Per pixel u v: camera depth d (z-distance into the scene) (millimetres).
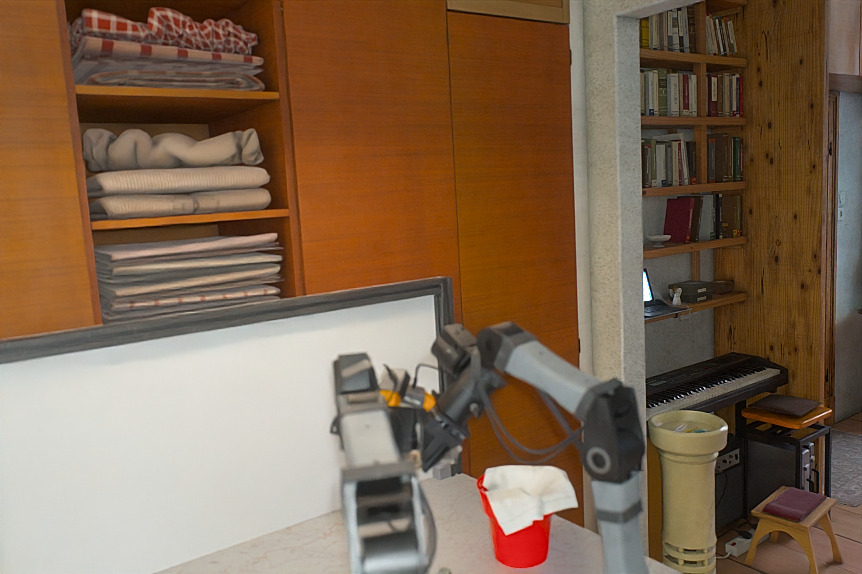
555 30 2289
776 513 2978
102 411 1482
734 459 3430
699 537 2644
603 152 2362
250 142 1804
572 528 1666
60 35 1505
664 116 3279
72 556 1468
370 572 732
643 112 3197
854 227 4790
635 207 2379
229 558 1616
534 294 2320
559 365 1099
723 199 3691
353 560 733
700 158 3447
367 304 1799
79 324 1548
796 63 3399
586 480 2538
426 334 1965
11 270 1467
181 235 2238
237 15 1956
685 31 3331
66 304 1531
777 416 3355
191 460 1601
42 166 1486
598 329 2474
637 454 1034
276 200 1889
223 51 1888
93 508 1485
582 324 2467
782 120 3487
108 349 1480
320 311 1721
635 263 2400
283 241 1884
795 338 3565
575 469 2495
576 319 2443
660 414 2788
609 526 1036
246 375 1663
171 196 1692
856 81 4041
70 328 1539
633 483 1035
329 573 1527
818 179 3380
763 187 3607
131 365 1510
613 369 2439
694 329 3838
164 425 1560
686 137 3677
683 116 3365
